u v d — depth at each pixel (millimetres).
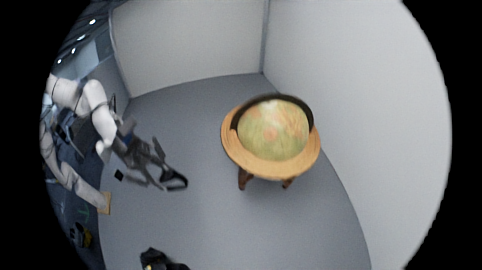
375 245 232
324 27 398
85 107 154
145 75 879
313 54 545
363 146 396
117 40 507
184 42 815
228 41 923
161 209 431
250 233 408
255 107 334
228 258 337
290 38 664
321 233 387
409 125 177
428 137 95
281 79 923
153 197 459
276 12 667
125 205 398
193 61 967
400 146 221
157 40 708
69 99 90
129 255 239
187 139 674
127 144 217
